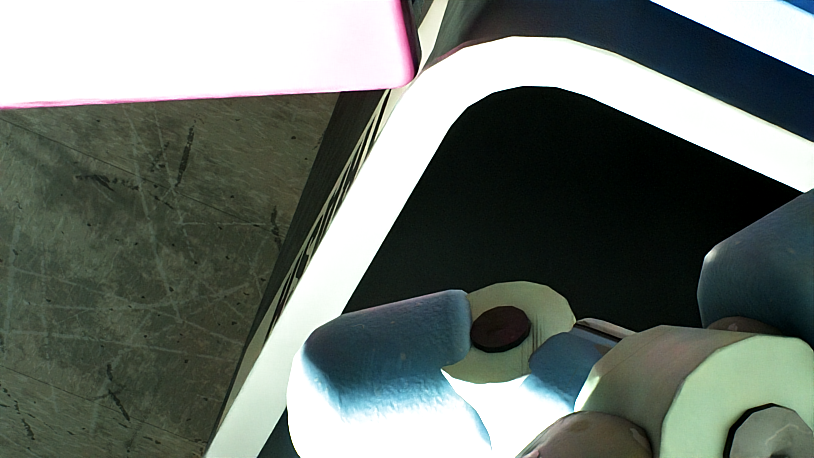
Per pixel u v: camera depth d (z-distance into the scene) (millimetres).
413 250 974
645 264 1046
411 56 525
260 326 778
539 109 1105
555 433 102
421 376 133
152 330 1546
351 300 929
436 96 482
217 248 1462
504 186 1042
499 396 131
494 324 135
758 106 499
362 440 134
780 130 472
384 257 961
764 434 96
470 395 132
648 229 1070
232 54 532
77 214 1462
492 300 137
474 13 521
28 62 548
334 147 837
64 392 1624
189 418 1621
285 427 855
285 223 1430
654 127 1142
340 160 763
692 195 1110
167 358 1568
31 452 1695
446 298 137
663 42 503
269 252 1456
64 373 1606
